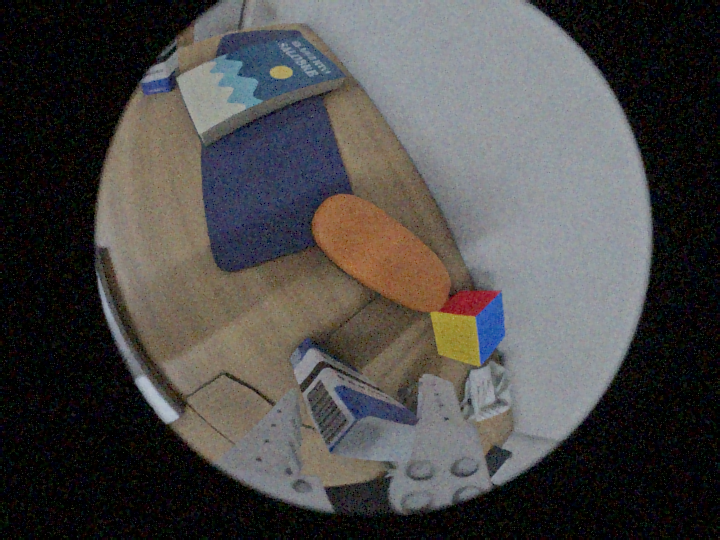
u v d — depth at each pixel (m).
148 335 0.072
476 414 0.185
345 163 0.194
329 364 0.103
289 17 0.216
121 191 0.069
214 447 0.062
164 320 0.086
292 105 0.170
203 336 0.104
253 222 0.139
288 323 0.143
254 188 0.143
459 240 0.257
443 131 0.194
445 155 0.210
